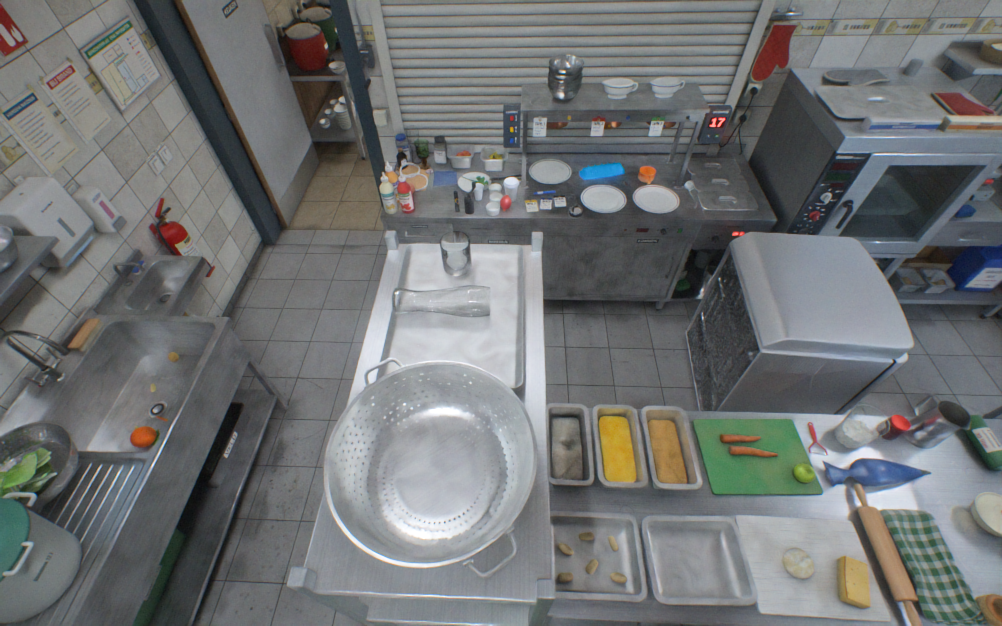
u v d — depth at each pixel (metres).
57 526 1.623
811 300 2.210
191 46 2.952
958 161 2.254
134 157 2.627
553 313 3.456
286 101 4.076
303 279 3.747
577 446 1.823
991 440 1.764
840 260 2.369
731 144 3.076
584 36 2.610
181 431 2.027
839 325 2.114
